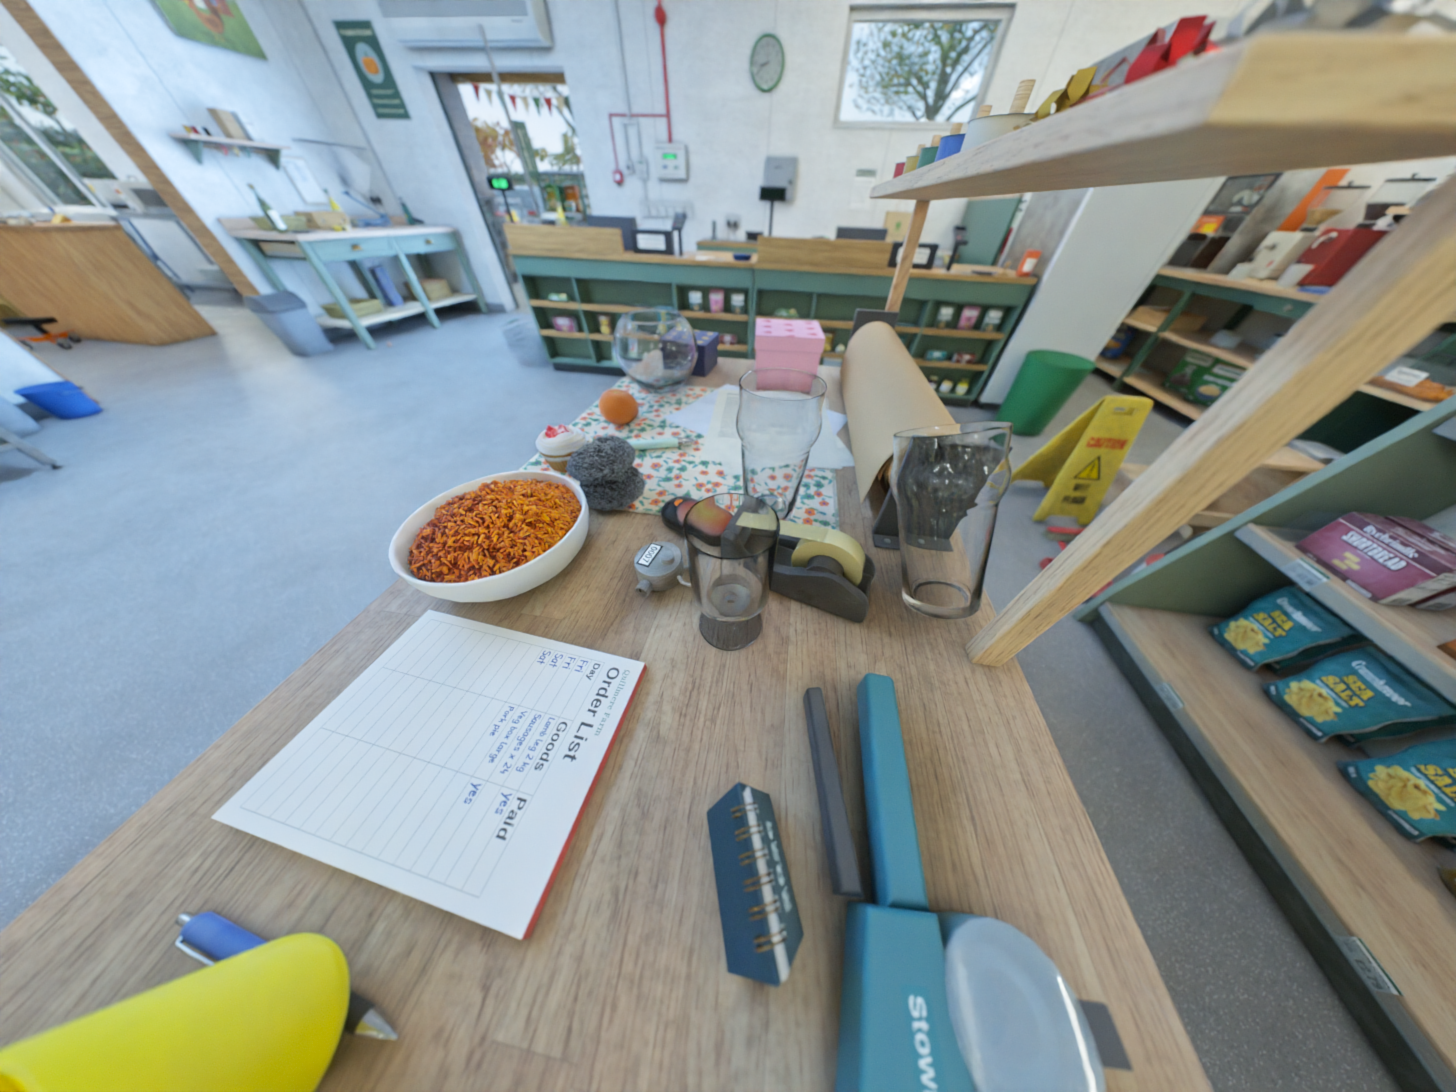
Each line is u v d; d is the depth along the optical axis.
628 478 0.419
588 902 0.186
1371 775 0.846
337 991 0.147
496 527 0.302
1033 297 2.317
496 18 2.905
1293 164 0.137
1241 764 0.904
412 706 0.247
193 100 2.685
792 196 3.473
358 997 0.159
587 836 0.206
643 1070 0.151
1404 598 0.759
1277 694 1.009
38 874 0.790
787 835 0.209
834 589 0.299
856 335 0.711
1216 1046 0.671
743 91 3.118
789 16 2.814
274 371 2.999
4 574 1.383
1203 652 1.138
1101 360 3.576
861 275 2.351
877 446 0.415
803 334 0.669
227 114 2.762
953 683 0.280
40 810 0.870
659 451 0.525
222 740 0.236
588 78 3.207
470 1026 0.157
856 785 0.228
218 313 4.307
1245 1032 0.684
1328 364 0.122
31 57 3.710
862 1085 0.129
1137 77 0.160
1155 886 0.831
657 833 0.208
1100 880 0.199
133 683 1.097
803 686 0.274
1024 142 0.168
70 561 1.440
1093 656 1.266
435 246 3.954
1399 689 0.833
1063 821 0.218
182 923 0.172
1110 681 1.199
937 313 2.544
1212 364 2.748
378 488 1.857
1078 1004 0.143
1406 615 0.760
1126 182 0.220
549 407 2.644
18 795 0.890
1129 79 0.162
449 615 0.301
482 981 0.167
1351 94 0.084
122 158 4.222
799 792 0.224
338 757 0.223
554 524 0.326
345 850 0.192
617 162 3.566
